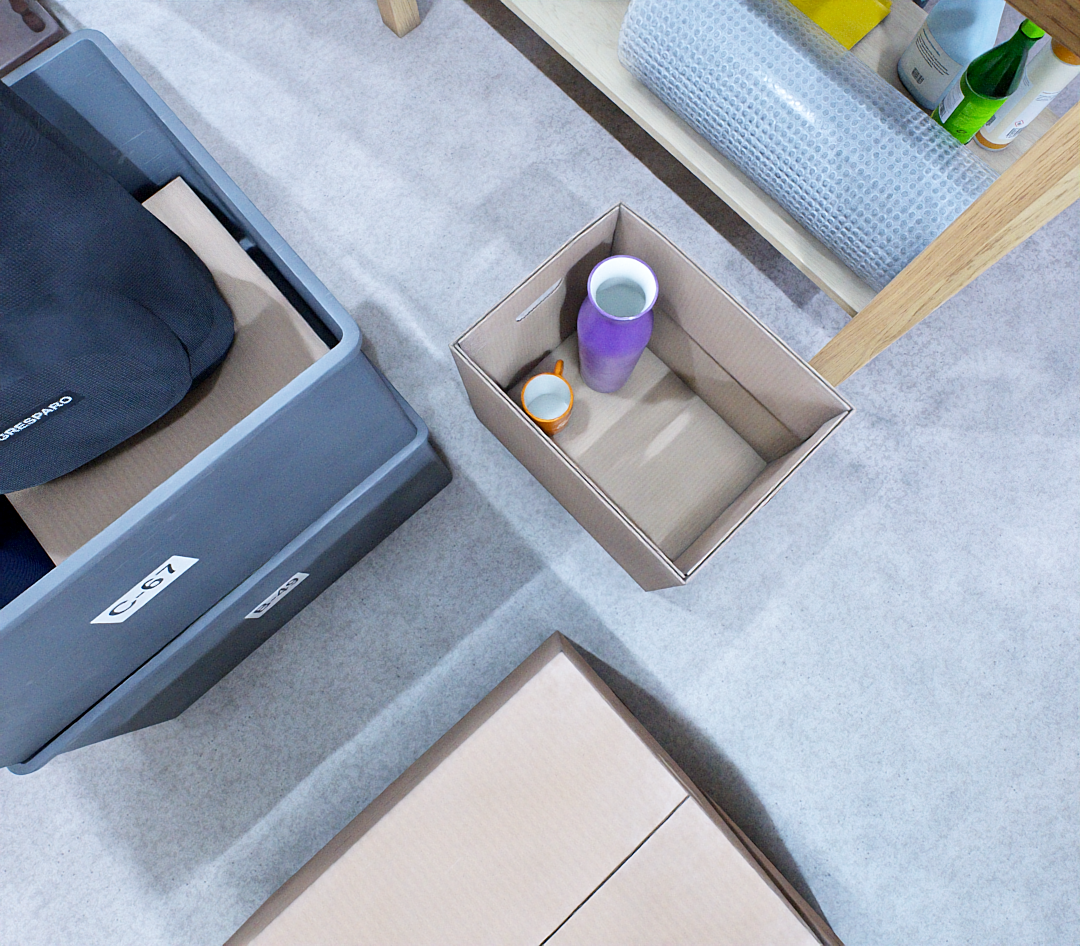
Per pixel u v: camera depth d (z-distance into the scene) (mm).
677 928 492
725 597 1061
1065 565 1066
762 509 1090
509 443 1025
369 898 498
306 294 623
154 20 1305
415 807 511
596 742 522
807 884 972
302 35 1294
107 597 570
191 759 1016
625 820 510
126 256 495
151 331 514
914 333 1152
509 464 1109
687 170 1223
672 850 504
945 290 685
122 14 1308
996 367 1138
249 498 615
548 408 1116
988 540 1076
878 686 1030
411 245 1196
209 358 634
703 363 1018
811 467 1104
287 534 757
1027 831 984
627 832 508
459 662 1043
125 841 993
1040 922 959
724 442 1108
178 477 495
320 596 1067
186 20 1304
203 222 704
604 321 872
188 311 575
